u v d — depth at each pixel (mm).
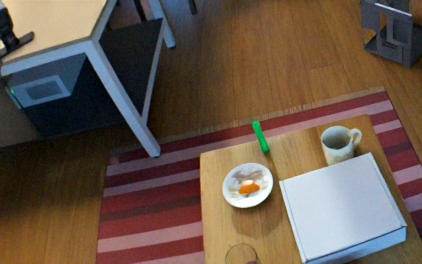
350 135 1001
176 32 2282
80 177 1430
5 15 988
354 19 2356
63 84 1464
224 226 878
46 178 1397
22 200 1279
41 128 1344
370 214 835
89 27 1132
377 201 861
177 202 1384
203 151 1587
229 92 1879
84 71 1646
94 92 1533
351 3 2495
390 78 1958
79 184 1401
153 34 1875
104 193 1378
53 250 1134
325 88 1904
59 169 1447
